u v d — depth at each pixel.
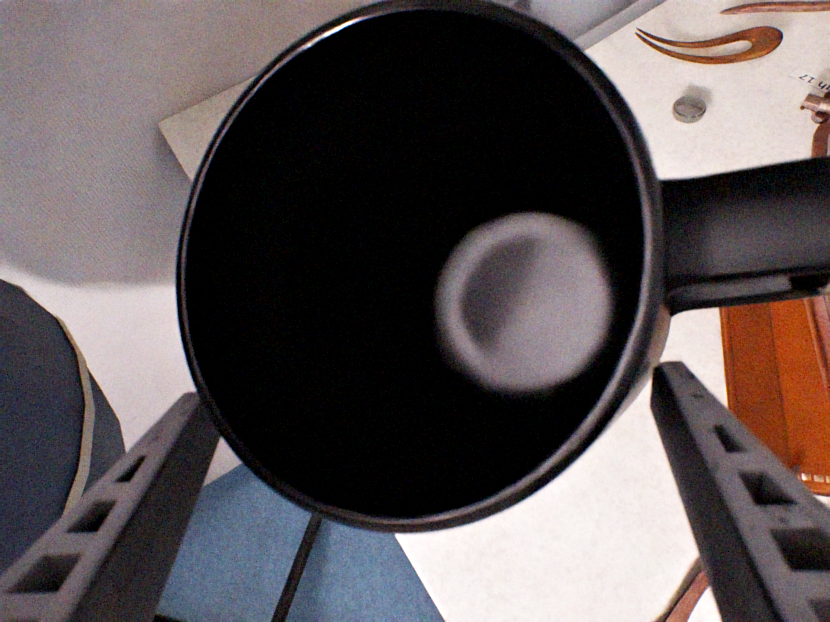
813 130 0.477
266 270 0.137
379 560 1.069
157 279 0.705
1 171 0.527
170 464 0.104
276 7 0.553
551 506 0.358
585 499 0.358
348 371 0.155
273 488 0.104
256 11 0.546
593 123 0.107
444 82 0.126
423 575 0.347
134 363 0.783
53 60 0.487
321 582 1.061
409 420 0.159
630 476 0.361
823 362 0.312
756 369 0.380
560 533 0.350
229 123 0.114
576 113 0.112
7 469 0.246
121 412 0.838
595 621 0.326
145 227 0.646
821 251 0.089
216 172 0.118
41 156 0.536
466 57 0.113
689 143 0.484
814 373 0.377
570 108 0.112
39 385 0.271
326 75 0.117
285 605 0.980
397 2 0.102
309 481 0.107
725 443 0.094
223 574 1.085
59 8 0.465
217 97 0.573
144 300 0.717
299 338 0.144
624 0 0.575
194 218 0.117
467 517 0.090
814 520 0.077
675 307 0.139
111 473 0.101
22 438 0.254
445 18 0.101
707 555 0.088
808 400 0.369
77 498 0.277
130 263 0.668
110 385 0.788
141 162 0.590
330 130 0.132
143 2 0.492
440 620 1.012
